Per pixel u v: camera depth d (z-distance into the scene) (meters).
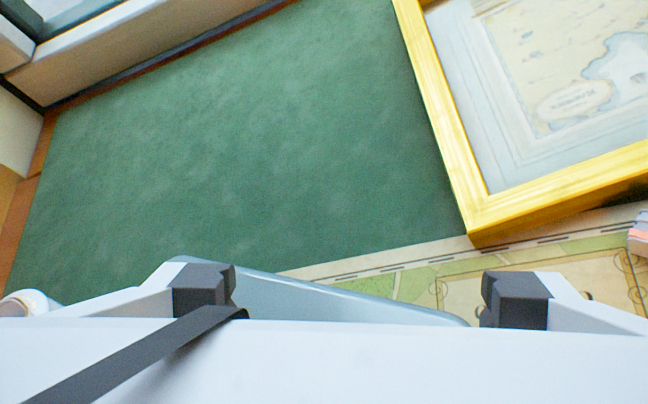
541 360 0.068
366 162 0.490
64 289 0.582
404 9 0.538
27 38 0.742
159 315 0.112
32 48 0.744
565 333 0.077
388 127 0.500
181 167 0.601
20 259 0.641
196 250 0.528
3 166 0.714
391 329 0.076
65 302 0.571
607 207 0.379
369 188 0.474
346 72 0.561
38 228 0.657
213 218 0.540
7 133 0.732
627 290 0.349
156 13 0.688
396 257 0.429
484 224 0.388
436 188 0.445
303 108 0.563
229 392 0.062
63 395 0.051
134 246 0.569
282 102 0.582
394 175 0.470
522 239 0.393
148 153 0.639
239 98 0.617
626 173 0.364
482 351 0.070
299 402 0.060
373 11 0.590
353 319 0.270
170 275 0.120
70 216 0.642
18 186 0.725
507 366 0.067
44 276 0.607
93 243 0.600
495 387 0.063
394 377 0.064
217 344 0.071
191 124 0.632
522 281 0.117
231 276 0.127
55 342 0.073
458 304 0.389
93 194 0.645
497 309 0.112
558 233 0.384
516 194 0.389
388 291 0.417
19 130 0.750
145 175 0.621
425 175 0.456
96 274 0.572
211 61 0.678
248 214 0.522
